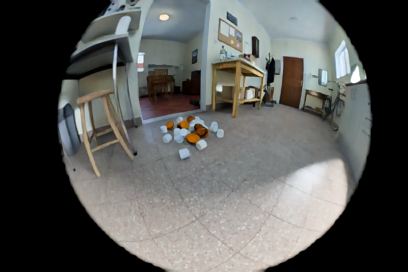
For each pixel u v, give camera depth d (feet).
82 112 0.414
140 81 10.448
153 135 2.327
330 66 3.628
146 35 7.209
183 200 0.896
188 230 0.508
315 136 2.407
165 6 3.209
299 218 0.382
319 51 4.065
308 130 2.963
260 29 6.307
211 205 0.869
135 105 2.569
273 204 0.769
